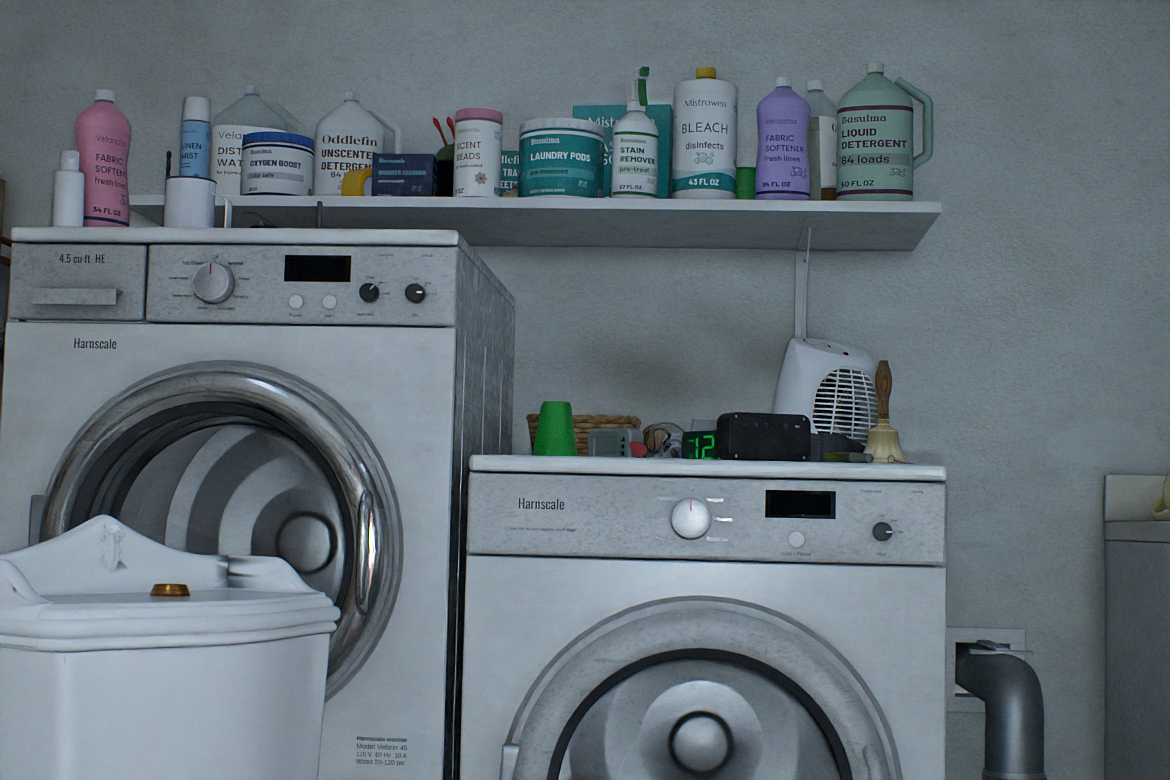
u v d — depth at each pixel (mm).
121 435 2335
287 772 1692
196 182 2562
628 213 2844
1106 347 3113
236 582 1841
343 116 3134
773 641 2233
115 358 2387
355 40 3284
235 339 2375
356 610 2279
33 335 2400
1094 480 3093
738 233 3012
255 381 2323
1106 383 3107
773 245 3132
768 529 2288
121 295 2391
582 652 2268
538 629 2304
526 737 2254
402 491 2336
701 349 3173
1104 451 3096
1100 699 3056
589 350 3190
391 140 3260
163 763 1522
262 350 2371
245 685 1602
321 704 1763
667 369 3175
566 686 2249
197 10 3316
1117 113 3151
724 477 2339
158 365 2381
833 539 2279
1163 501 3011
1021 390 3119
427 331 2354
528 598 2309
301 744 1723
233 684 1586
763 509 2291
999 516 3101
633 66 3235
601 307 3196
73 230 2406
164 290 2386
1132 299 3117
